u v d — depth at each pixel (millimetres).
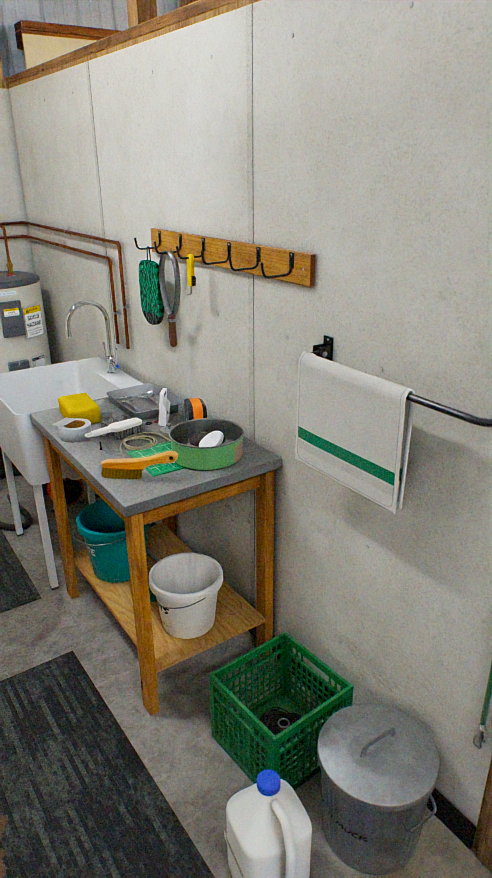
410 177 1431
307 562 2164
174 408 2523
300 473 2073
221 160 2027
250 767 1989
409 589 1763
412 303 1513
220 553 2717
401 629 1833
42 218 3628
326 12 1521
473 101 1261
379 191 1516
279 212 1846
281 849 1570
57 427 2407
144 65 2285
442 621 1684
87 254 3114
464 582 1585
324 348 1777
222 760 2071
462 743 1731
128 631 2353
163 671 2437
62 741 2135
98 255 2990
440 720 1785
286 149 1756
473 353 1402
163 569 2389
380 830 1640
